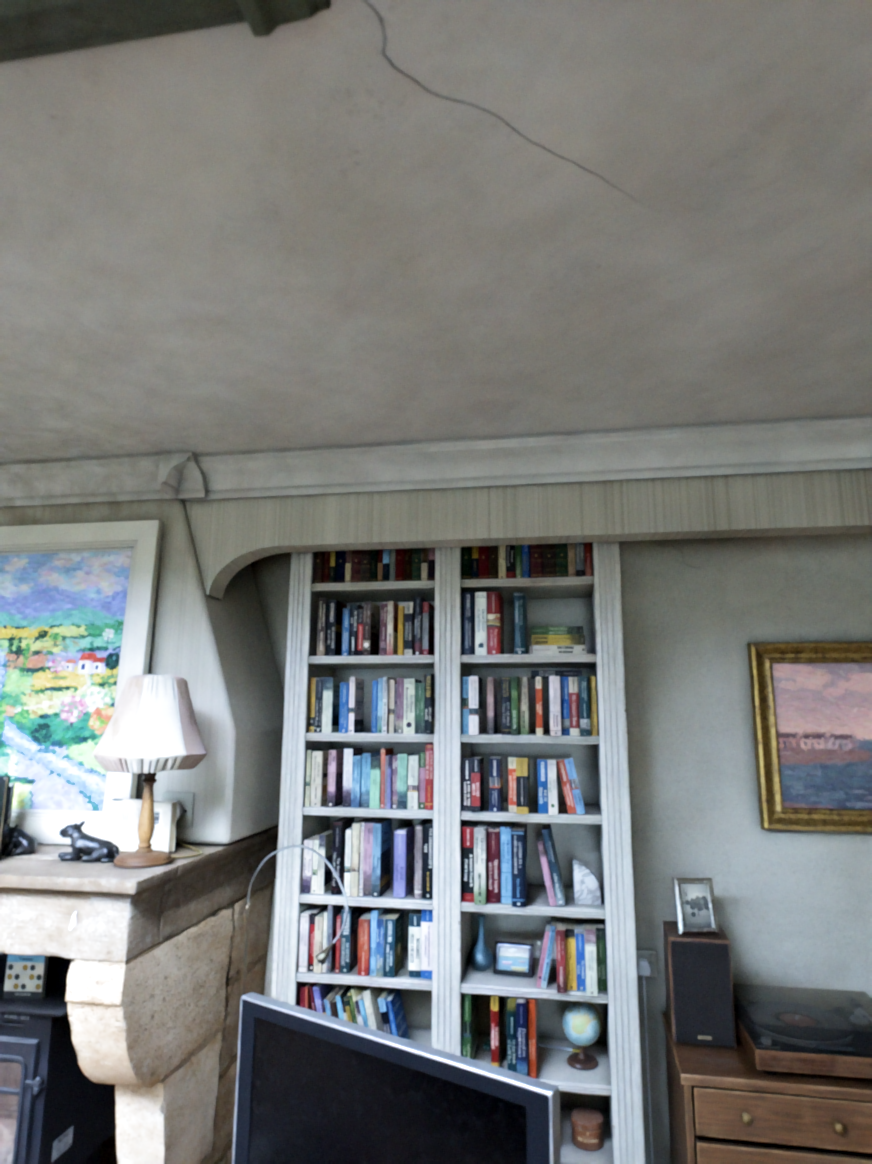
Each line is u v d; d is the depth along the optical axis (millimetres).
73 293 1604
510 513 2476
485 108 1109
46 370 1964
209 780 2455
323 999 2526
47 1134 2294
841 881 2568
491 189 1279
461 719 2611
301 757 2639
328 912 2548
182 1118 2234
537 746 2820
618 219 1354
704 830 2675
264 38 996
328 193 1291
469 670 2859
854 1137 2025
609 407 2175
